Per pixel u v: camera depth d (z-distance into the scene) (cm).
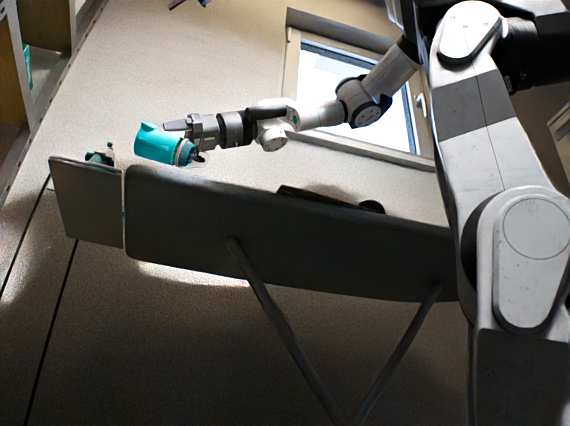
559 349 33.4
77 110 124.4
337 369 106.2
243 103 147.8
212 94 145.6
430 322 122.6
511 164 49.7
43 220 102.6
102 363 89.1
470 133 53.8
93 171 74.0
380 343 114.0
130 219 84.9
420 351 116.2
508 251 38.7
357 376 106.7
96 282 99.0
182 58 150.6
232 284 110.7
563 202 40.9
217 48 159.2
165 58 148.0
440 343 119.5
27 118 105.0
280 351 104.5
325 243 89.9
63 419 79.4
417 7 70.0
